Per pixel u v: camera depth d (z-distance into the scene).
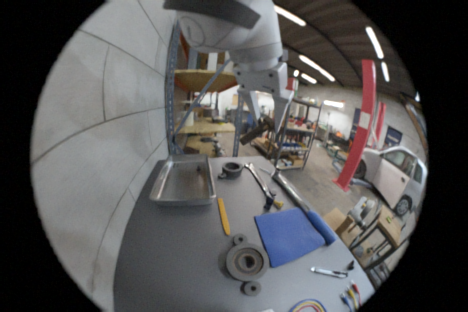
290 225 0.262
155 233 0.212
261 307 0.082
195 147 1.514
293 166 2.185
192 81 0.847
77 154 0.082
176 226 0.246
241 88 0.185
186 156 0.537
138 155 0.341
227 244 0.221
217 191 0.388
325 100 5.023
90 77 0.073
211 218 0.286
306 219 0.273
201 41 0.069
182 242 0.210
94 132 0.127
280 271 0.153
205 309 0.078
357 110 3.165
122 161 0.241
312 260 0.158
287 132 2.260
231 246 0.217
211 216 0.292
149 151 0.443
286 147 1.912
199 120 1.130
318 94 5.419
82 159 0.096
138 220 0.229
